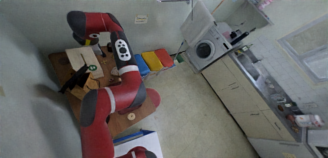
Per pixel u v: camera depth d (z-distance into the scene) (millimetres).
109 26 464
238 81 1848
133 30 1053
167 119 1676
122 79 429
